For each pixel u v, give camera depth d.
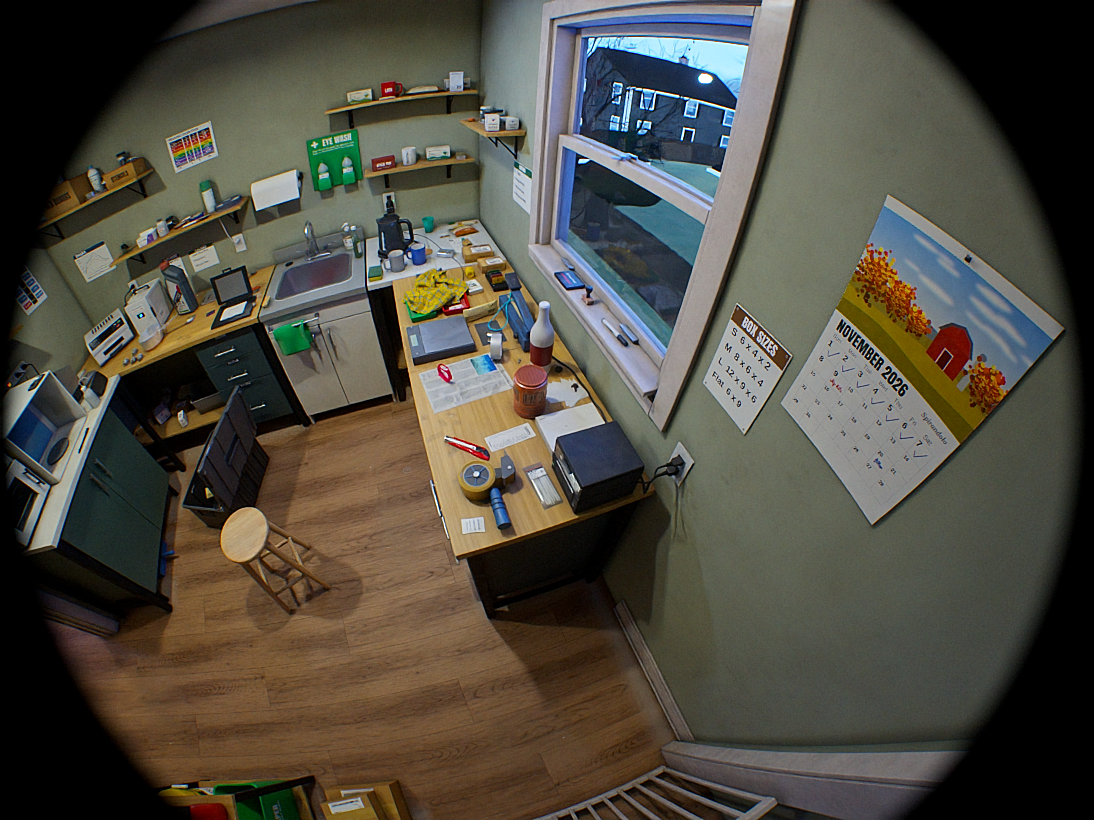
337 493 2.026
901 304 0.371
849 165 0.369
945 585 0.340
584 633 1.651
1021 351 0.218
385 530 1.917
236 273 1.594
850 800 0.354
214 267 1.789
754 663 0.824
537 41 1.008
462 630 1.624
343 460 2.173
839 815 0.369
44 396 0.893
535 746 1.286
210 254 1.715
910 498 0.409
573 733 1.333
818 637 0.609
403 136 1.793
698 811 1.040
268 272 1.926
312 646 1.459
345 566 1.759
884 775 0.309
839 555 0.558
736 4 0.372
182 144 1.167
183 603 1.413
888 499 0.446
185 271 1.684
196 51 0.869
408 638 1.568
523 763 1.229
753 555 0.799
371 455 2.214
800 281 0.538
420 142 1.862
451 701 1.396
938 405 0.346
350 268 1.913
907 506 0.415
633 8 0.575
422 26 1.315
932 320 0.330
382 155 1.830
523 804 1.094
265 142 1.441
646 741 1.302
